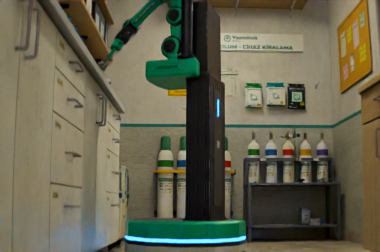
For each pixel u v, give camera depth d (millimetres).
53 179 1653
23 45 1325
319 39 5141
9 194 1223
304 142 4877
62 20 1628
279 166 4970
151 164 4979
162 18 5177
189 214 2380
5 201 1193
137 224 2340
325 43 5135
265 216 4905
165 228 2258
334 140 4954
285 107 5048
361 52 4097
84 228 2161
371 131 2517
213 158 2442
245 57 5118
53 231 1643
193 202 2377
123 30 2742
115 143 3129
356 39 4223
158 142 5008
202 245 2241
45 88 1552
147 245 2272
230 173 4834
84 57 2055
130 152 4996
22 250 1314
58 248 1704
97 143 2493
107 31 5023
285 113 5040
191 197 2383
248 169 4851
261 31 5154
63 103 1789
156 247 2258
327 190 4901
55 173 1680
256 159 4812
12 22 1231
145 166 4977
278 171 4963
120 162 4983
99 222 2543
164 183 4781
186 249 2228
